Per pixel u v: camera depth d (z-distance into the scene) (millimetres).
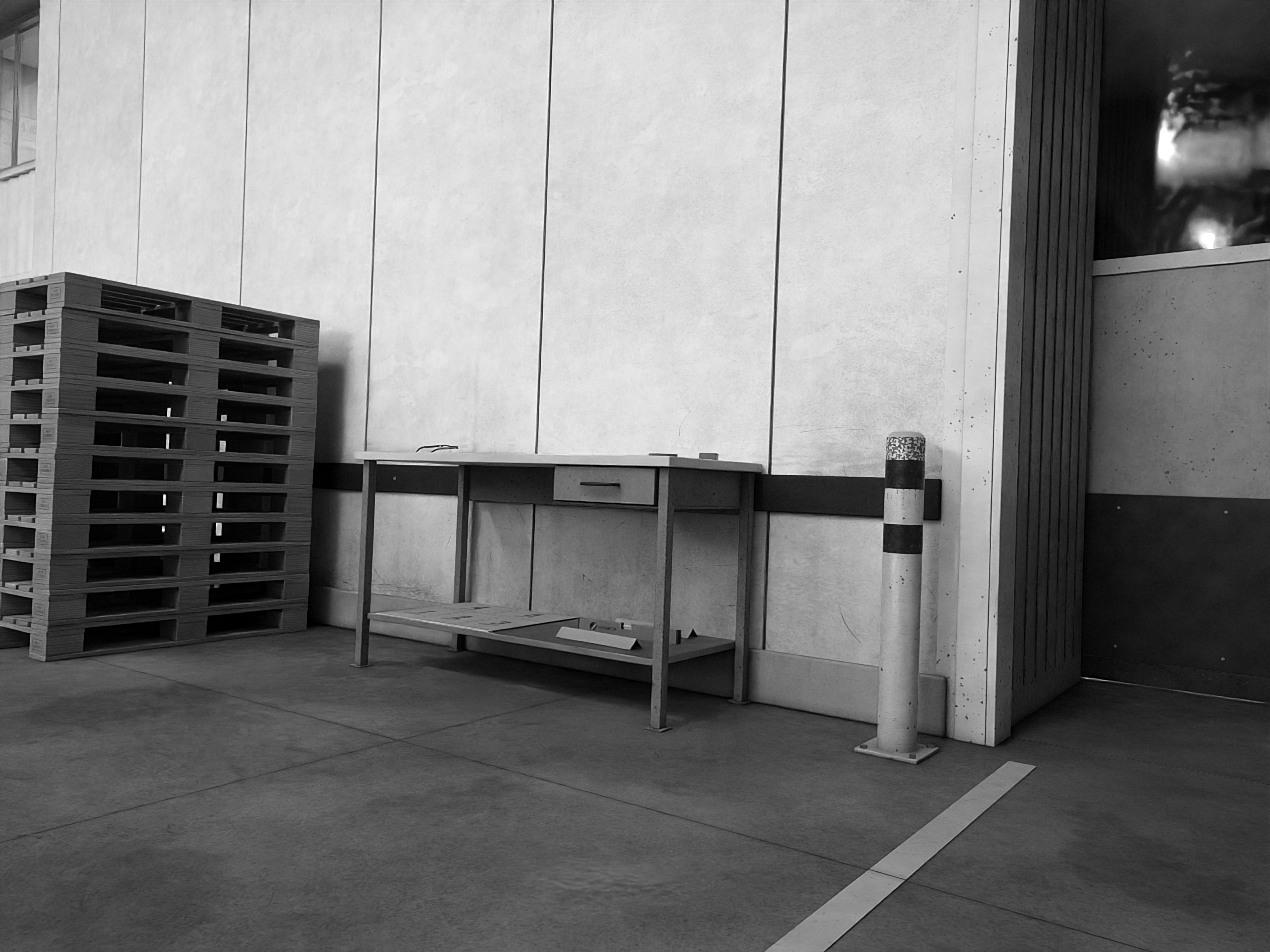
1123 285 4299
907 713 2950
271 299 5520
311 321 4886
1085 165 4154
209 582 4474
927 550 3275
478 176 4589
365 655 4027
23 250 8683
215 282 5855
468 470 4484
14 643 4223
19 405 4214
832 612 3466
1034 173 3475
